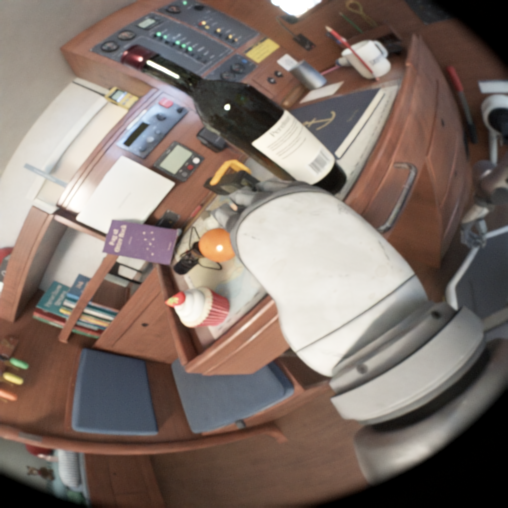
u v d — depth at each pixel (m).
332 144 0.246
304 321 0.063
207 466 0.404
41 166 0.644
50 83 0.460
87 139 0.637
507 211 0.242
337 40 0.317
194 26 0.394
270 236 0.088
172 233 0.522
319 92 0.423
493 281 0.178
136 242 0.504
